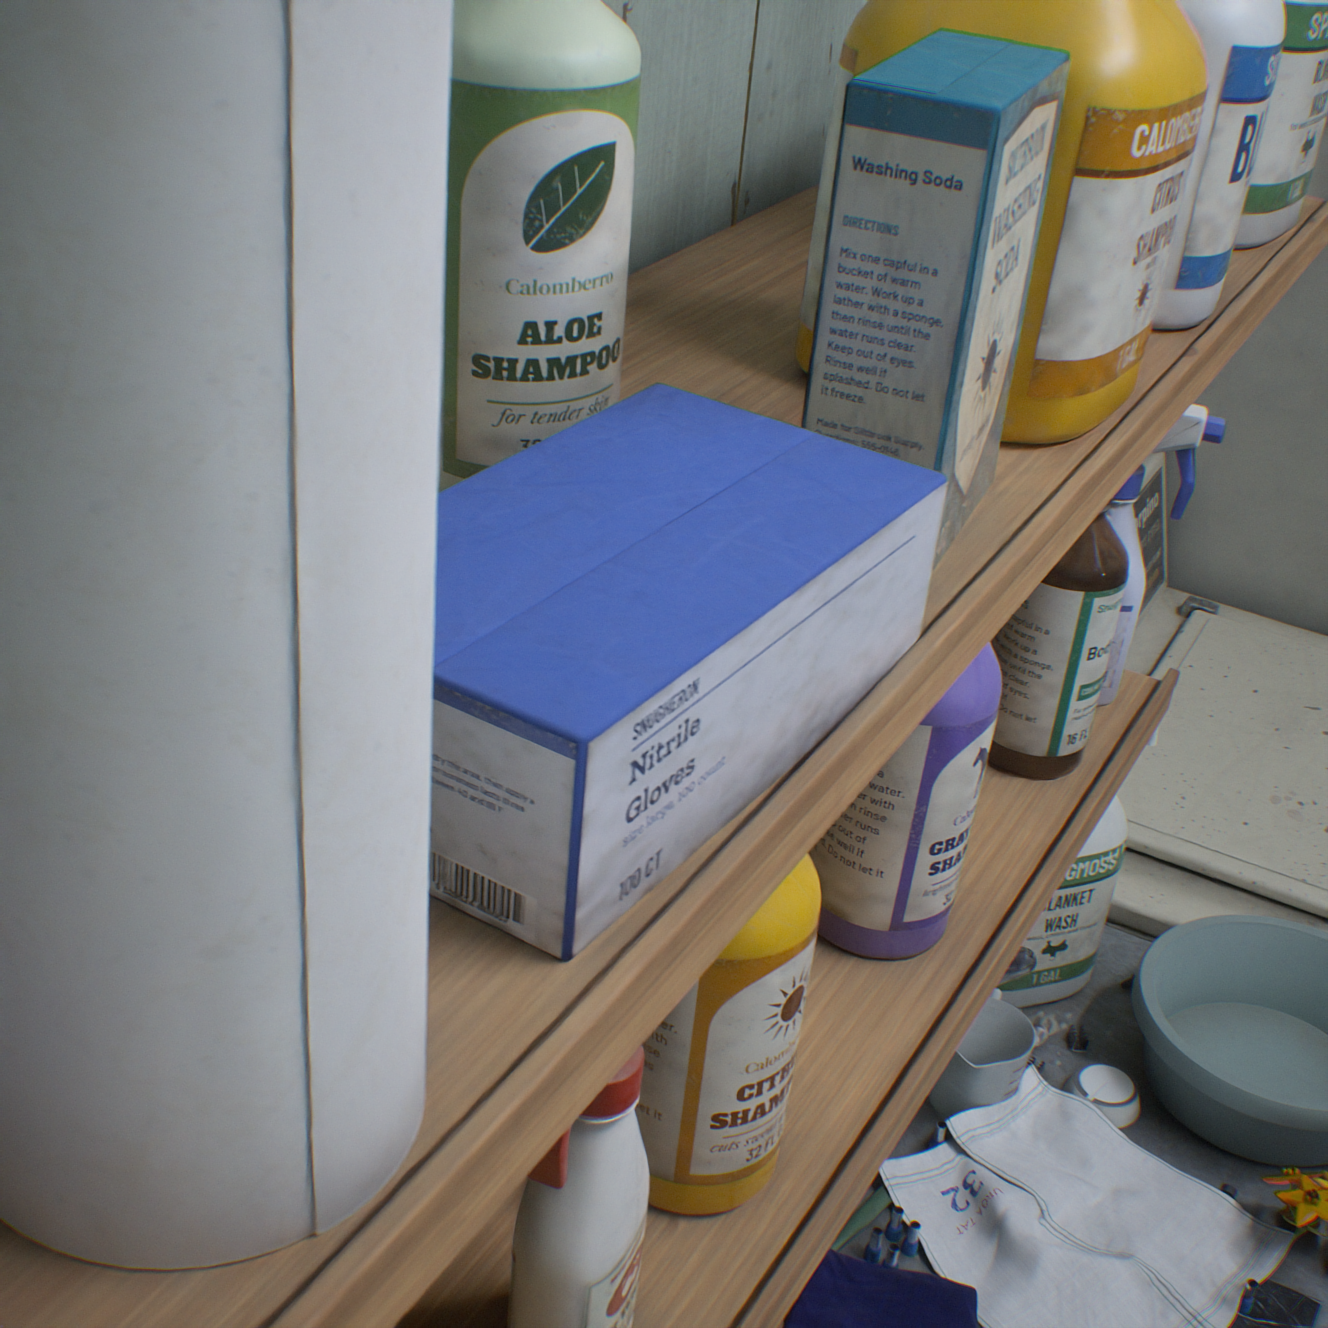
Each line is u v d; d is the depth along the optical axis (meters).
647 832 0.516
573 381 0.693
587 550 0.553
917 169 0.627
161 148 0.273
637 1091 0.666
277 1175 0.396
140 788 0.332
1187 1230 1.359
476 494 0.580
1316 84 1.122
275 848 0.351
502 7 0.629
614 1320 0.717
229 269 0.288
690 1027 0.759
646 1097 0.790
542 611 0.519
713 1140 0.792
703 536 0.568
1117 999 1.598
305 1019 0.379
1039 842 1.096
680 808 0.530
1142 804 1.798
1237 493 2.189
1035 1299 1.284
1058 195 0.777
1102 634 1.104
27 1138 0.385
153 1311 0.391
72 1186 0.388
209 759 0.333
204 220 0.282
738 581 0.544
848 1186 0.829
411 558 0.351
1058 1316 1.276
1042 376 0.820
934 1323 1.240
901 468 0.625
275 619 0.326
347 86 0.286
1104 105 0.758
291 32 0.274
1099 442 0.857
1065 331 0.809
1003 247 0.677
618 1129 0.670
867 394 0.674
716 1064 0.768
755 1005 0.754
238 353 0.296
